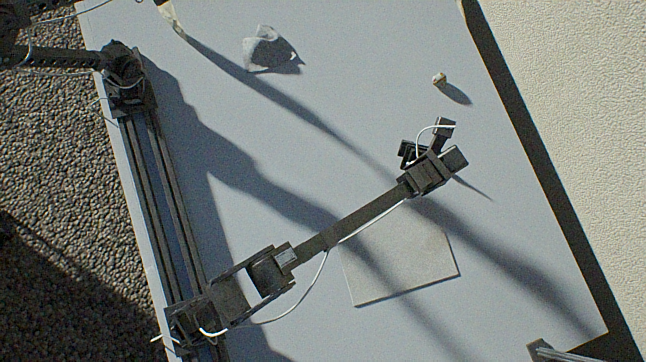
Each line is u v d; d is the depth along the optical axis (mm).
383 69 1481
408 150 1036
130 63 1125
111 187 1957
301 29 1474
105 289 1848
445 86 1483
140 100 1250
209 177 1302
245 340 1203
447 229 1369
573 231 1547
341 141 1392
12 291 1795
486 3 1646
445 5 1585
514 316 1329
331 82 1440
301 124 1387
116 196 1950
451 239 1362
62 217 1895
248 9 1464
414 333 1273
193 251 1204
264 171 1331
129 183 1267
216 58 1403
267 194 1315
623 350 1480
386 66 1485
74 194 1926
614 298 1453
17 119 1973
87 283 1843
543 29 1418
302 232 1301
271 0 1486
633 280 1358
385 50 1501
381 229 1334
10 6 765
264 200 1309
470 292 1328
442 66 1517
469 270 1345
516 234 1398
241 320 695
